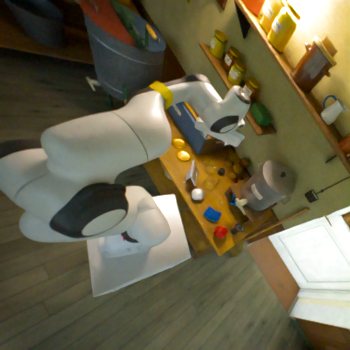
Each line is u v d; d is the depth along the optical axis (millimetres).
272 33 726
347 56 722
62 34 1368
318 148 955
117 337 1067
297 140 1019
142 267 762
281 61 741
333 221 1478
